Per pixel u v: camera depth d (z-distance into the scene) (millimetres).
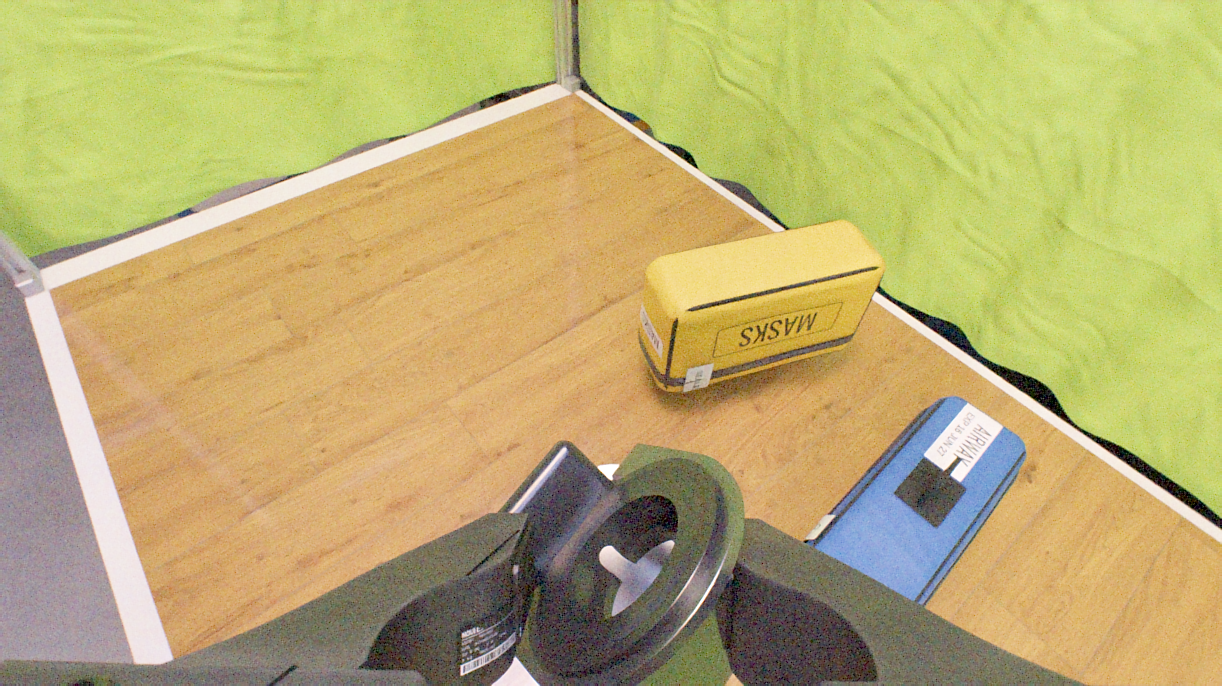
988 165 539
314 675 58
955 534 385
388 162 812
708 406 583
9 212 644
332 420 559
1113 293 525
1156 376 514
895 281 675
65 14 569
